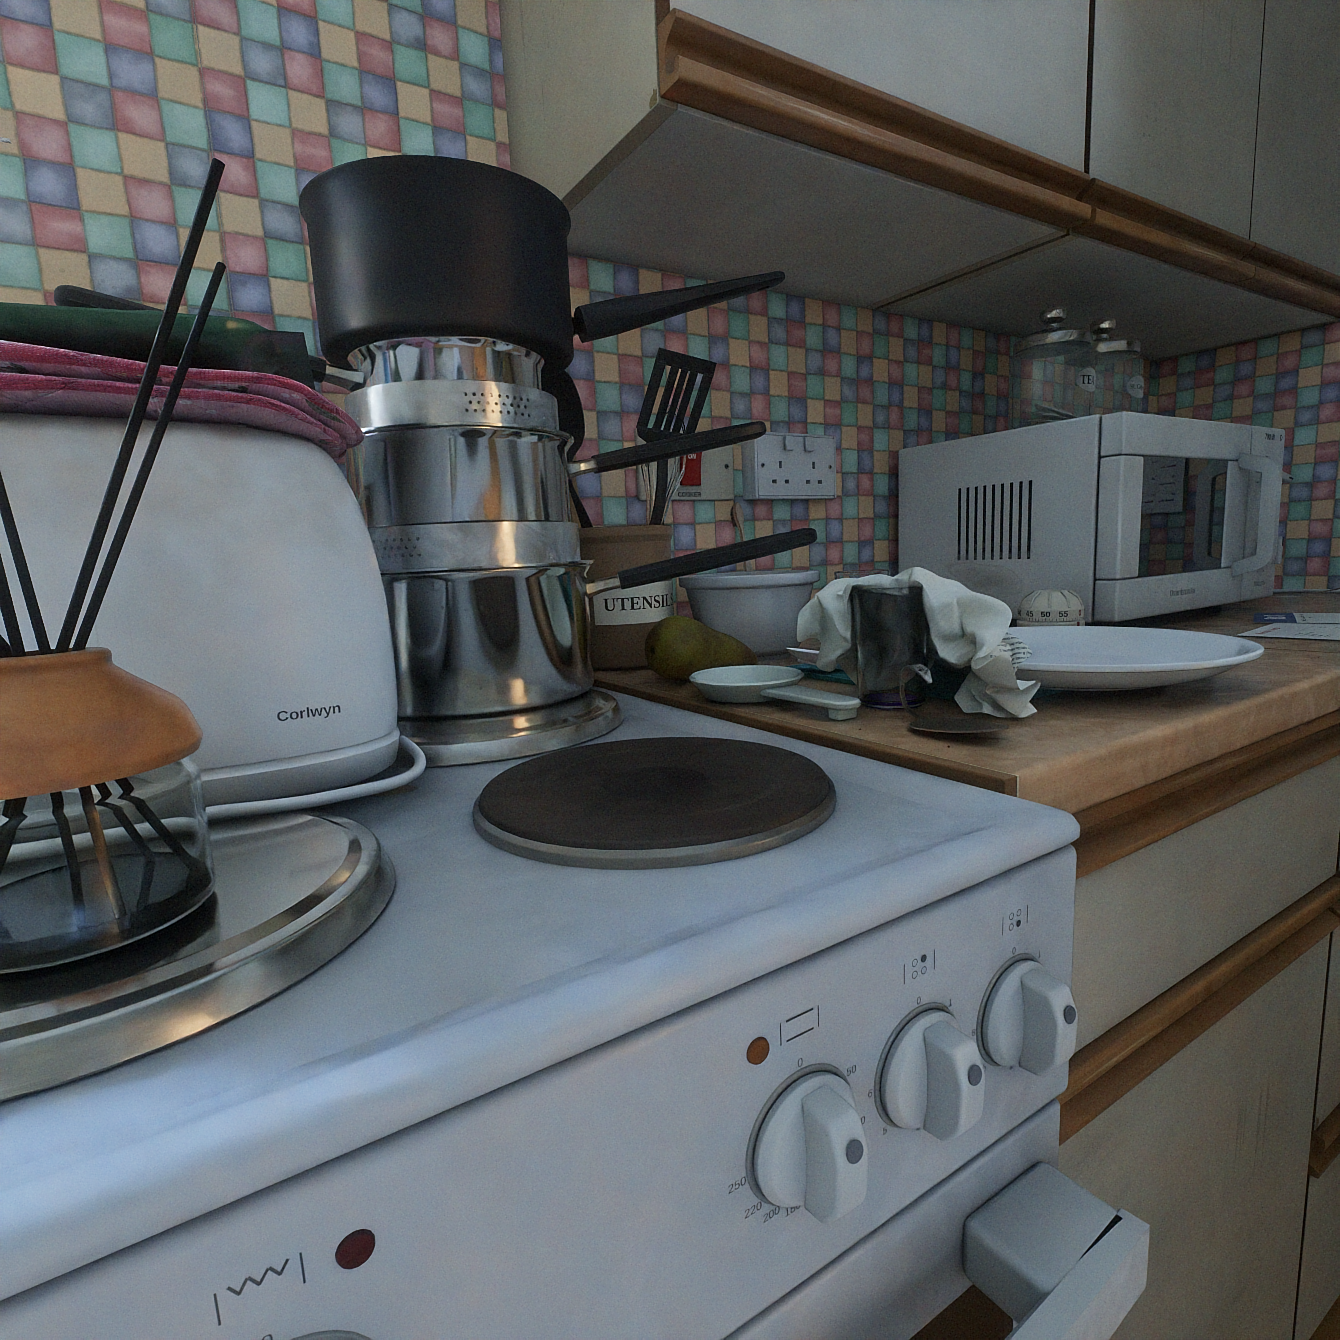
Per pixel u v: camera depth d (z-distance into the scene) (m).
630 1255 0.226
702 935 0.243
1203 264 0.997
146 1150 0.163
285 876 0.279
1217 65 0.964
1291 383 1.366
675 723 0.569
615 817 0.343
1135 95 0.876
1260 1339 0.751
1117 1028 0.520
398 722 0.545
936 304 1.098
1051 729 0.479
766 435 0.993
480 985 0.231
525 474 0.557
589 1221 0.217
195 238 0.216
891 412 1.152
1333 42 1.132
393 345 0.530
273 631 0.361
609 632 0.802
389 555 0.547
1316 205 1.159
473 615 0.536
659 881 0.298
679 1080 0.229
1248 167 1.034
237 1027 0.216
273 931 0.241
